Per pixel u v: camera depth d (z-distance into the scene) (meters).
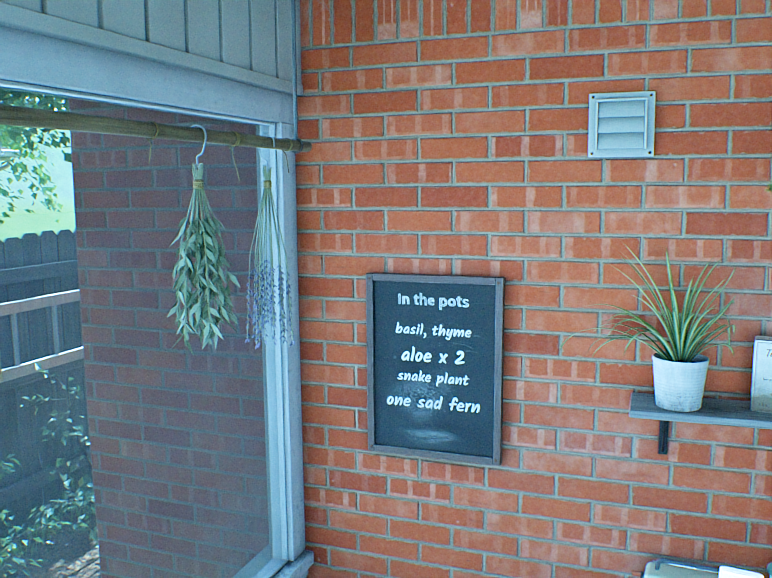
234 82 1.942
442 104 2.111
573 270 2.044
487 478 2.211
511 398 2.153
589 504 2.112
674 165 1.917
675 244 1.941
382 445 2.290
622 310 2.013
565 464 2.122
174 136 1.063
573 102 1.985
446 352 2.185
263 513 2.265
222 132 1.182
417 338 2.211
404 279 2.192
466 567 2.273
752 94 1.830
